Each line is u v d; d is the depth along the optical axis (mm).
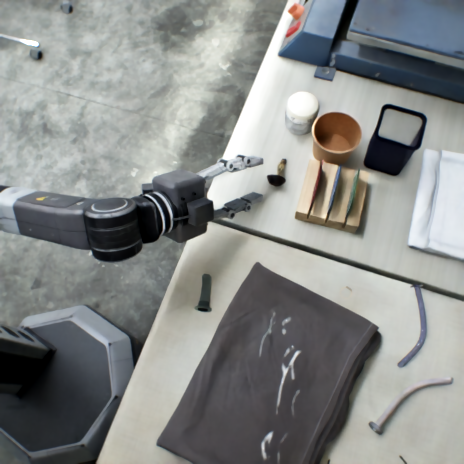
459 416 640
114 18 2131
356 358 643
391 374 665
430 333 686
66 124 1908
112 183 1794
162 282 1637
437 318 694
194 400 624
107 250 547
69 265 1670
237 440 609
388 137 818
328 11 826
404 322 693
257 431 608
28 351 1176
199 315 706
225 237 753
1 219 623
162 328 700
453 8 769
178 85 1968
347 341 659
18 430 1221
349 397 655
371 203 770
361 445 630
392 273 725
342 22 925
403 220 756
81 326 1326
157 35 2082
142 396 663
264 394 627
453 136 816
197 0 2160
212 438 613
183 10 2137
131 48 2056
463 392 652
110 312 1600
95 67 2020
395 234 747
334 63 862
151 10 2144
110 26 2113
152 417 652
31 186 1800
